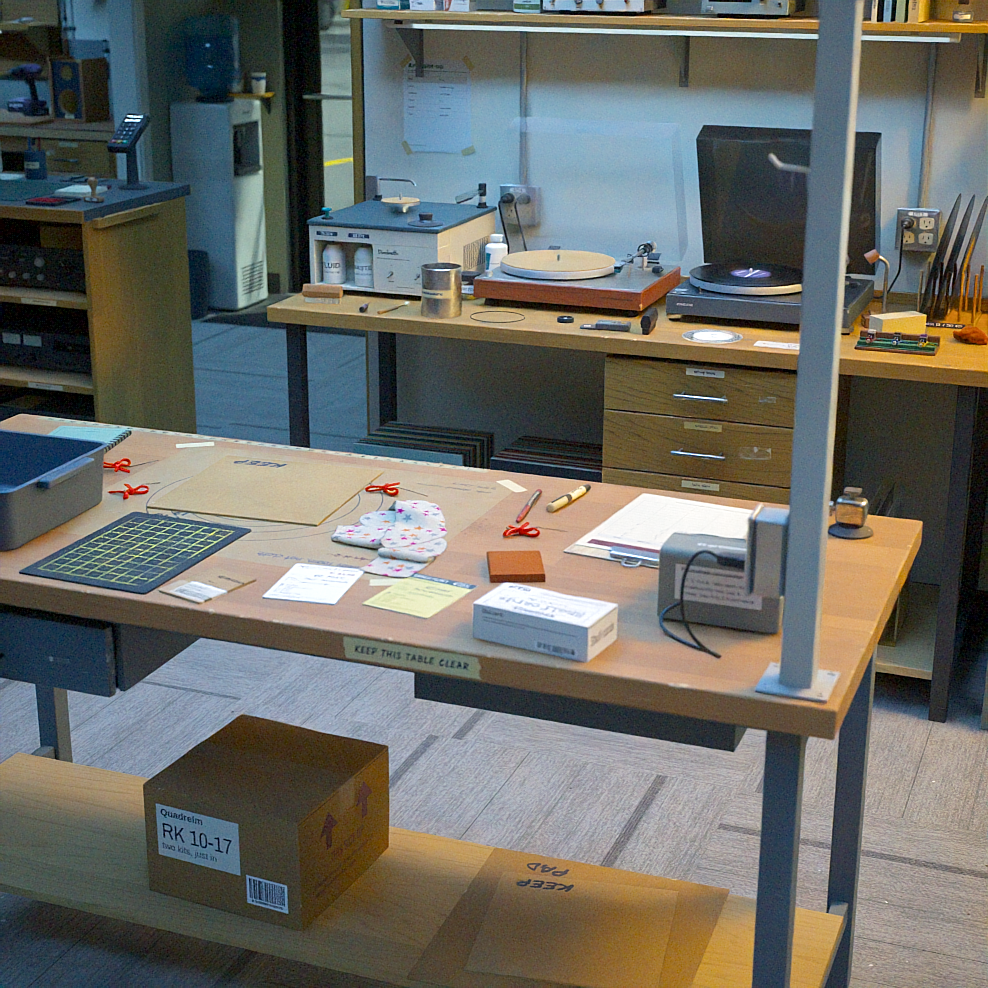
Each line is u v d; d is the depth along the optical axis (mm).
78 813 3146
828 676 2172
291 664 4322
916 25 3955
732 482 4016
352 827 2887
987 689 3956
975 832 3532
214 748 2956
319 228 4404
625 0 4183
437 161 4756
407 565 2550
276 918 2790
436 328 4151
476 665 2253
